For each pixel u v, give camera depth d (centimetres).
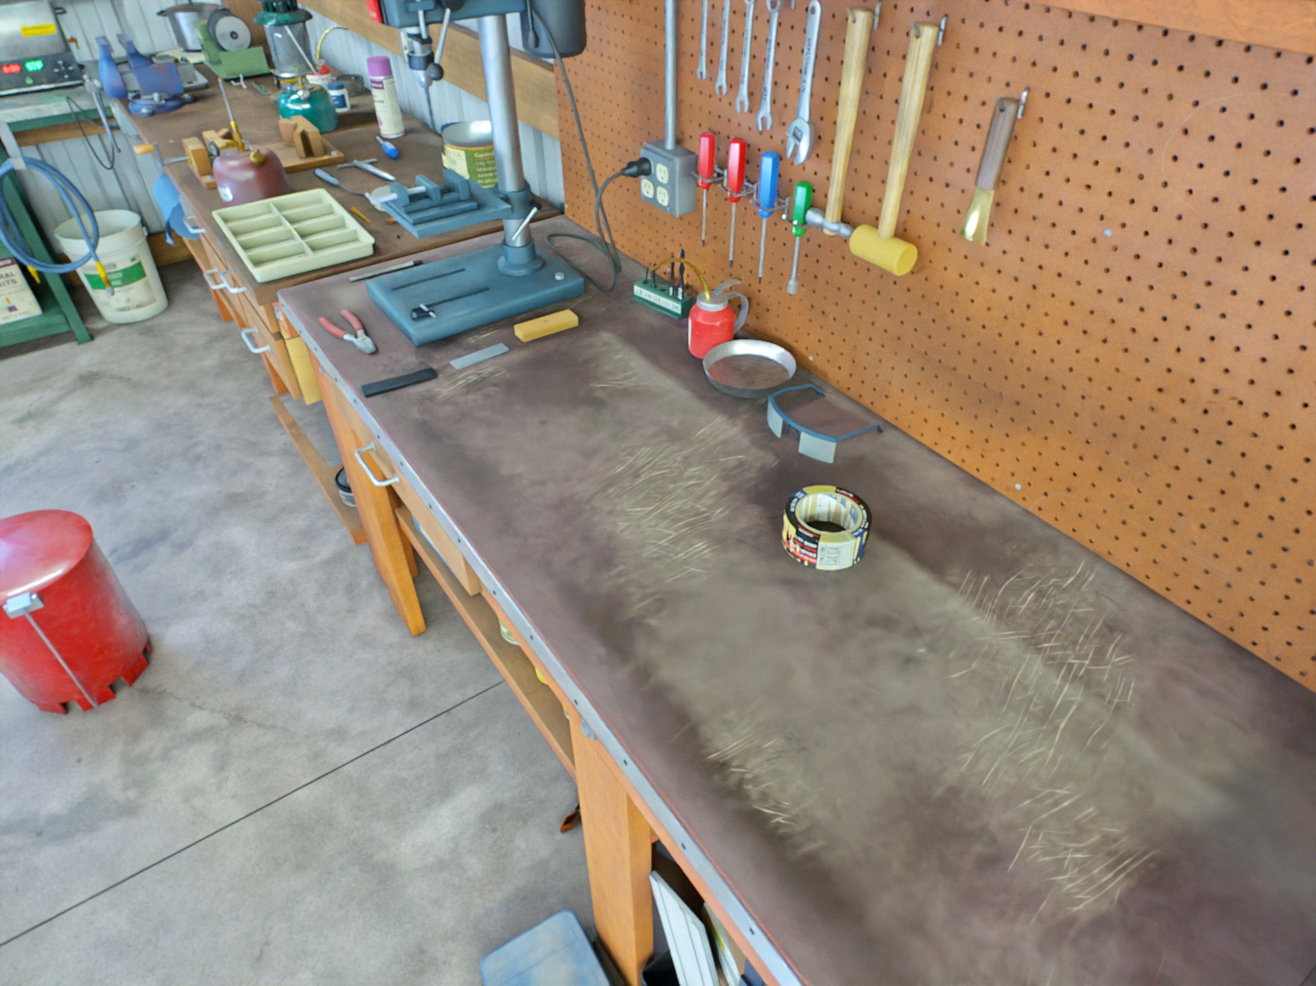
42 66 293.3
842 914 72.8
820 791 81.6
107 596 193.0
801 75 112.0
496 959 149.4
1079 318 96.3
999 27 91.3
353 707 199.9
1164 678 91.8
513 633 120.9
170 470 269.8
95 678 195.3
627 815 107.6
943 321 112.7
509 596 102.1
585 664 93.7
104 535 246.5
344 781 185.1
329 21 296.0
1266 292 79.5
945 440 120.6
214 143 190.3
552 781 184.8
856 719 88.0
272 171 196.5
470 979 154.2
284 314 173.2
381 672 207.8
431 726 195.8
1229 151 77.7
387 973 155.1
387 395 135.3
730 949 112.5
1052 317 99.1
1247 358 83.1
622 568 105.1
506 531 110.5
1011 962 69.8
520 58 185.6
